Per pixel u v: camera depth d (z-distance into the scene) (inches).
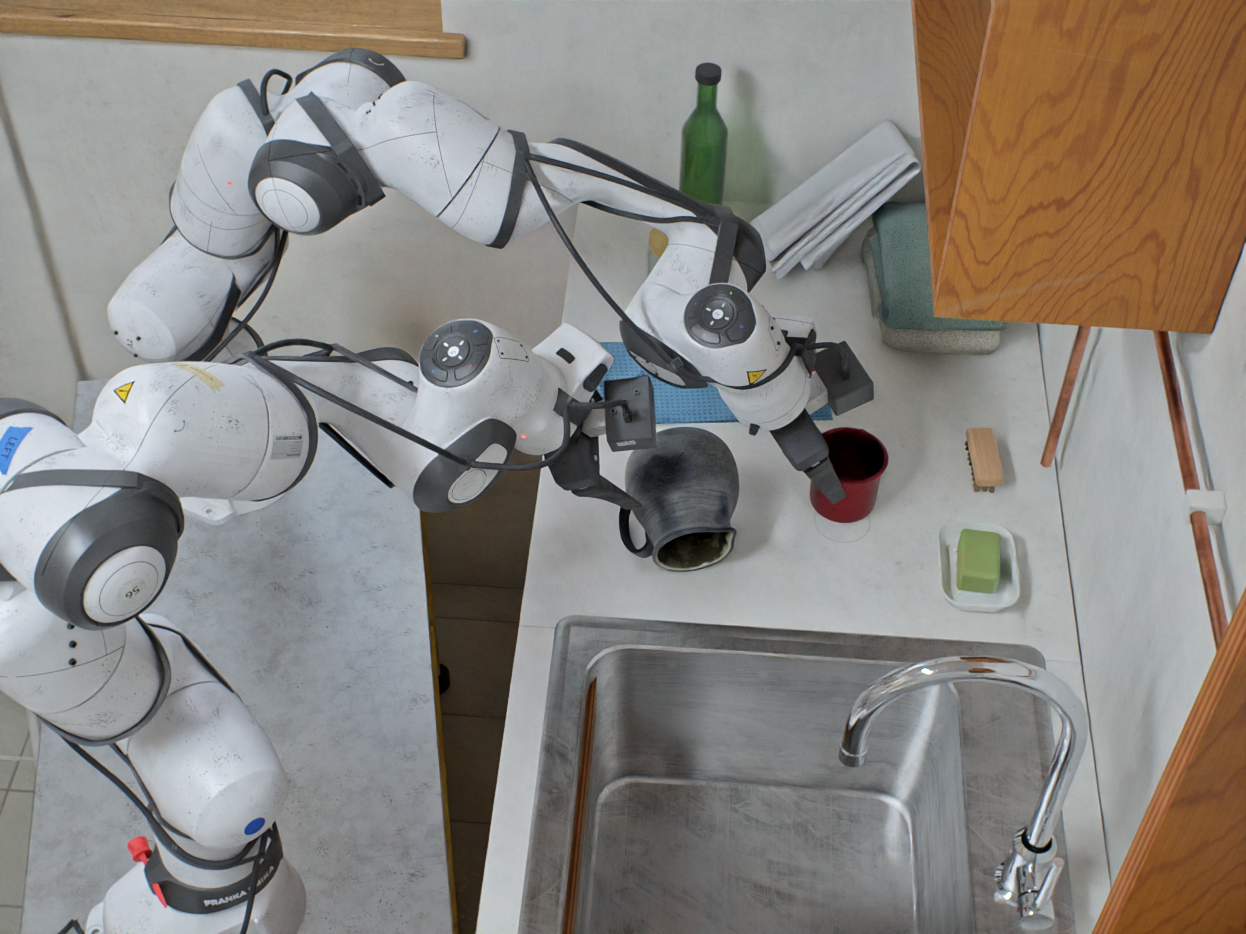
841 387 73.15
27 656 52.81
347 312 104.62
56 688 54.18
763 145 93.72
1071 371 77.29
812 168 94.63
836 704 77.52
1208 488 59.23
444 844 74.78
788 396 70.46
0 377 110.64
